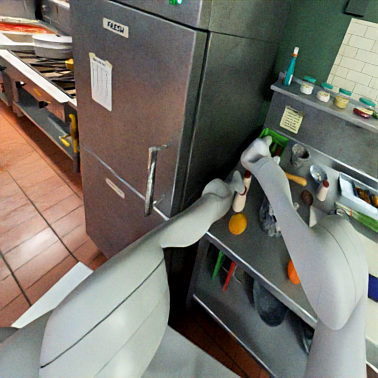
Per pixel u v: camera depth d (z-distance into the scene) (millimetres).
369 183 989
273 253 558
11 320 676
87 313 135
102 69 541
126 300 148
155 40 422
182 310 815
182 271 841
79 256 881
